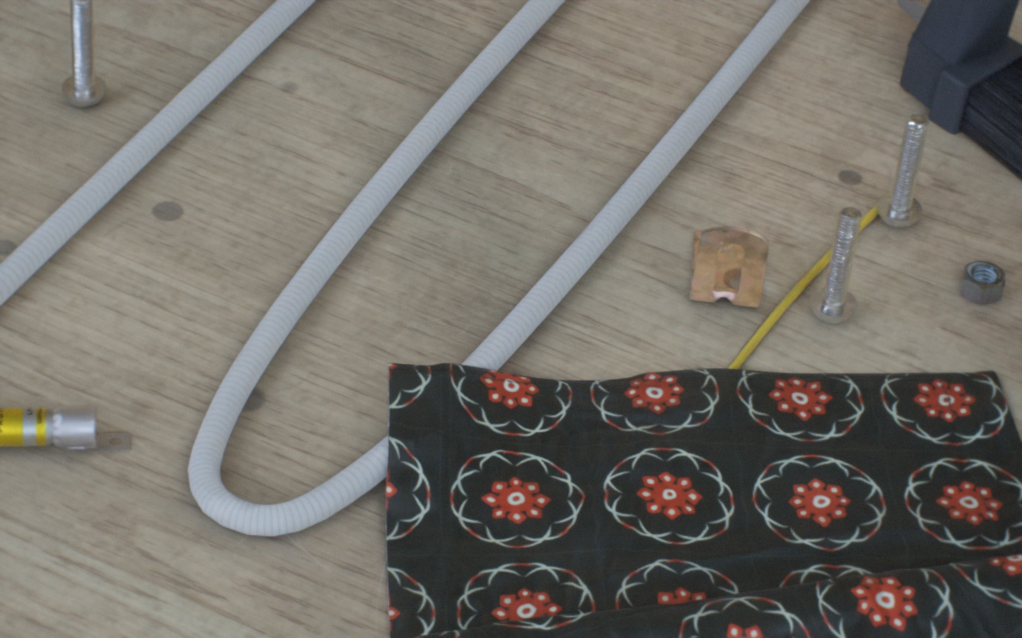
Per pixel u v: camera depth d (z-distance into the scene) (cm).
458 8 114.9
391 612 91.5
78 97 108.2
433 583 92.5
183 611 91.2
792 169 109.1
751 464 97.3
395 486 94.8
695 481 96.4
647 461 96.8
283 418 97.7
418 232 105.0
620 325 102.2
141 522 93.8
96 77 109.1
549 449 97.2
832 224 107.0
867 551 94.8
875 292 104.4
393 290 102.7
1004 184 109.4
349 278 103.0
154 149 106.4
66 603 91.1
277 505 93.5
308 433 97.3
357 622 91.4
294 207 105.5
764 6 116.5
